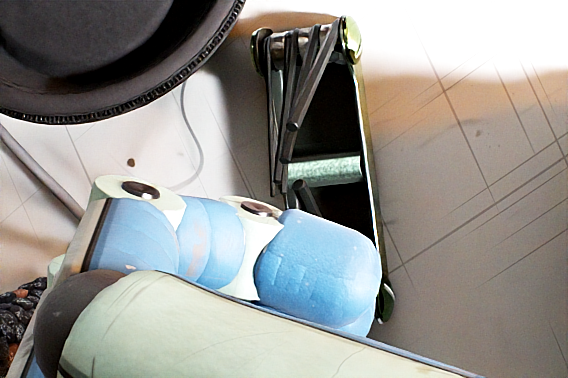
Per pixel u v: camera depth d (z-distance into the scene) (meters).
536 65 0.274
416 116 0.289
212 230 0.111
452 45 0.282
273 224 0.115
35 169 0.335
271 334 0.069
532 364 0.286
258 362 0.066
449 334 0.295
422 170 0.290
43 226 0.342
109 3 0.281
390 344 0.302
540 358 0.285
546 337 0.284
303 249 0.114
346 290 0.113
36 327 0.077
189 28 0.284
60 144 0.335
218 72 0.309
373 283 0.115
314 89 0.246
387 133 0.293
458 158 0.286
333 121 0.297
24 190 0.343
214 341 0.068
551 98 0.273
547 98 0.274
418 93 0.287
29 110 0.269
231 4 0.271
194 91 0.313
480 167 0.284
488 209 0.285
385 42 0.289
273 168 0.278
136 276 0.075
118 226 0.093
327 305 0.114
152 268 0.086
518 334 0.287
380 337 0.303
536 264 0.282
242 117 0.309
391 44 0.288
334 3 0.293
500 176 0.282
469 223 0.288
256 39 0.284
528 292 0.284
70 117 0.270
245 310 0.072
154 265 0.088
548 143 0.276
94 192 0.106
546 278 0.281
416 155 0.290
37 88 0.283
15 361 0.095
